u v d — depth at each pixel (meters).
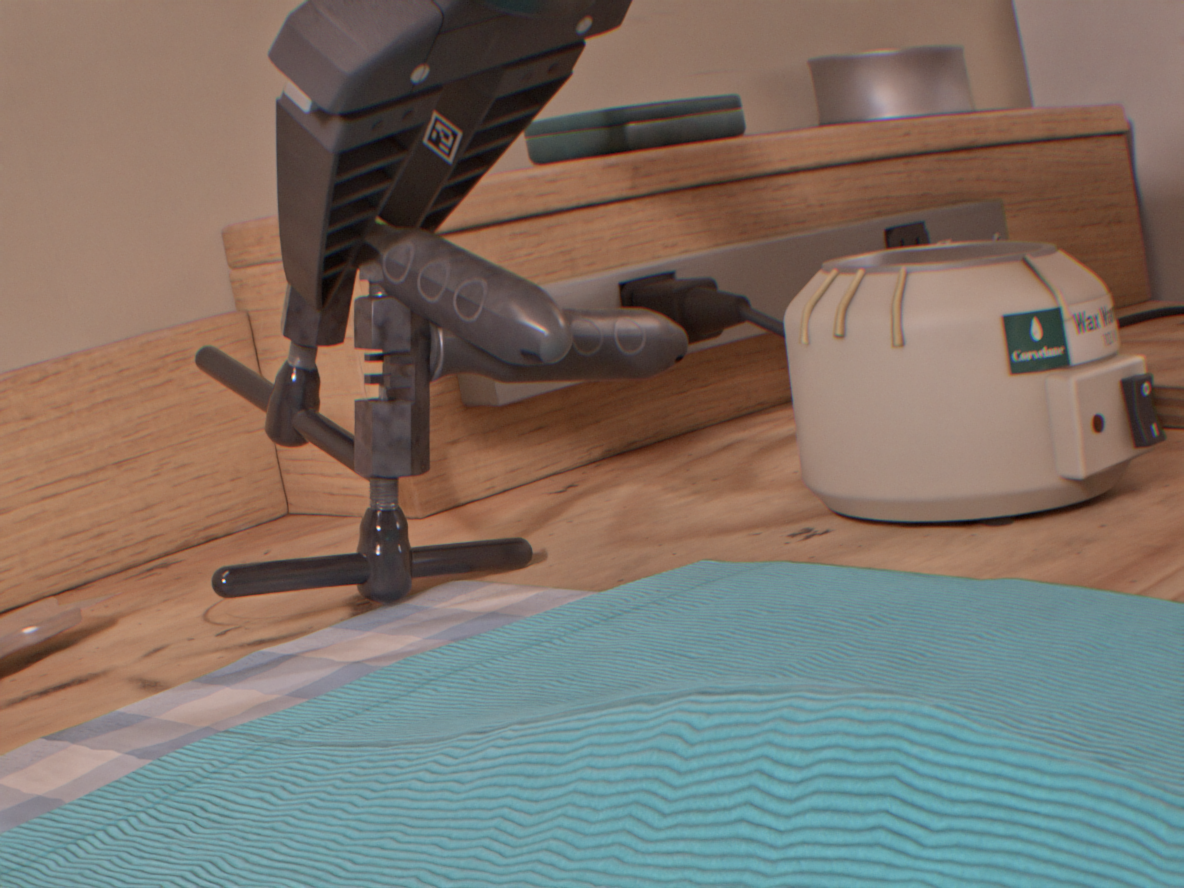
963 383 0.522
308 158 0.484
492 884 0.334
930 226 0.835
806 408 0.567
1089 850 0.264
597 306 0.712
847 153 0.816
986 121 0.881
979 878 0.269
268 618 0.598
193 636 0.595
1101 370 0.523
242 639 0.578
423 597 0.579
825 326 0.542
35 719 0.536
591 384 0.746
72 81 0.677
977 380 0.521
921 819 0.278
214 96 0.719
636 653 0.462
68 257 0.694
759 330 0.771
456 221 0.683
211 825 0.401
